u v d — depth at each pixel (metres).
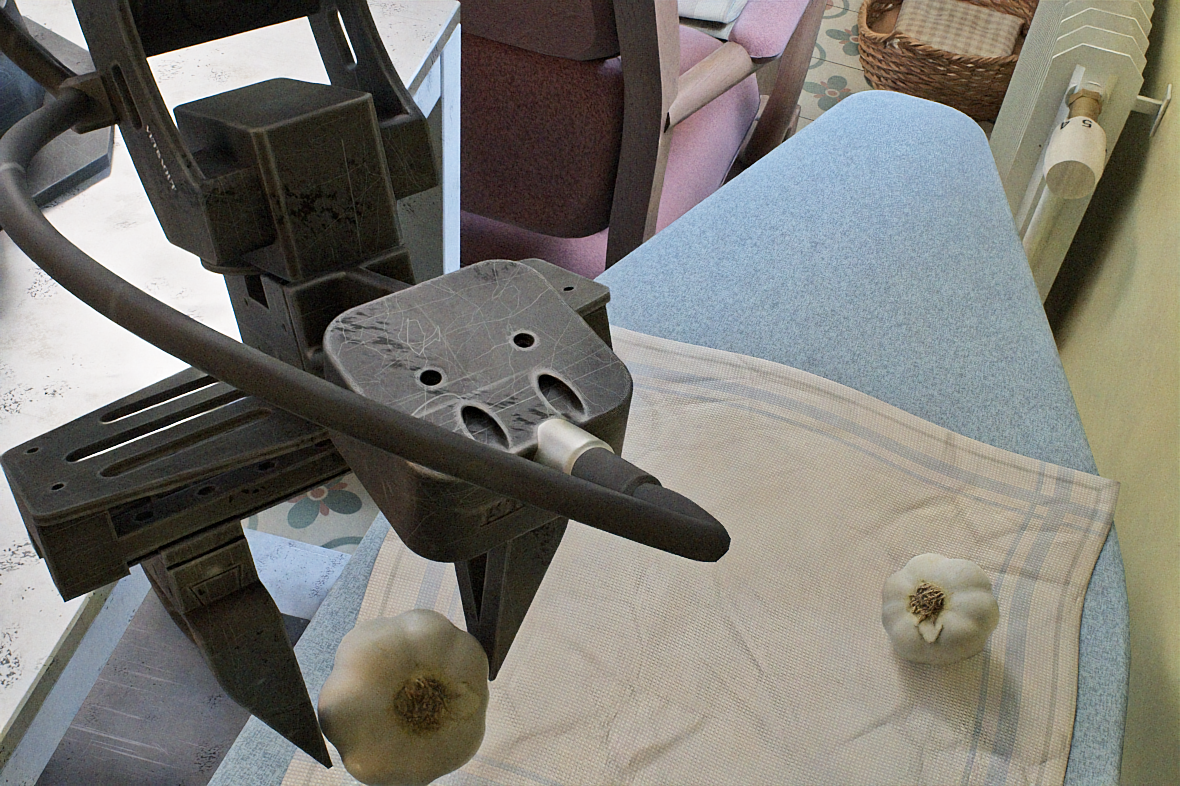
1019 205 1.319
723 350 0.686
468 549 0.237
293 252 0.277
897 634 0.550
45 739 0.539
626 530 0.192
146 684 1.142
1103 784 0.531
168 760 1.096
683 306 0.706
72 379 0.624
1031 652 0.570
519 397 0.236
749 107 1.670
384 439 0.185
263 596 0.310
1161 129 1.231
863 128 0.832
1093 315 1.270
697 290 0.716
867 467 0.635
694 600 0.577
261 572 1.349
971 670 0.562
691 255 0.736
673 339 0.688
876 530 0.611
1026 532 0.616
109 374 0.628
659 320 0.698
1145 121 1.346
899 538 0.609
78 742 1.101
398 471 0.228
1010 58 2.238
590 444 0.223
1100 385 1.113
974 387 0.681
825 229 0.760
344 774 0.509
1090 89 1.197
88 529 0.288
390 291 0.261
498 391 0.236
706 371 0.673
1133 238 1.188
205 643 0.302
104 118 0.286
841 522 0.612
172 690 1.140
